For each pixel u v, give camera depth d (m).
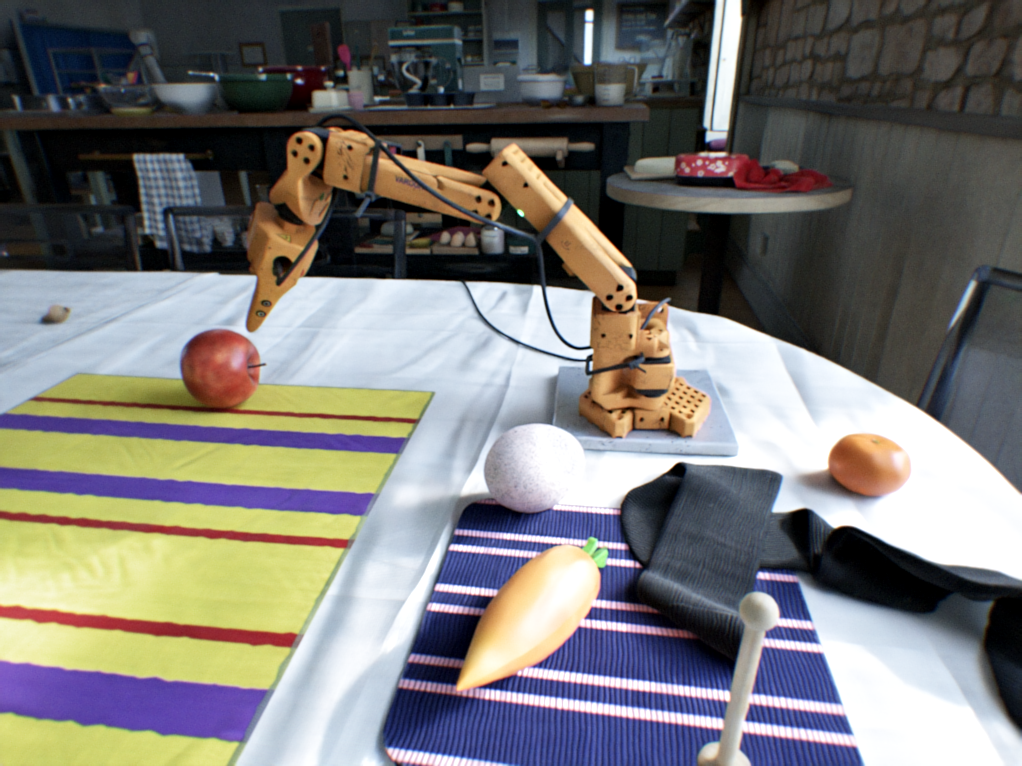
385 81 7.164
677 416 0.521
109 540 0.433
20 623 0.366
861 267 1.921
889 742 0.291
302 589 0.387
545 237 0.457
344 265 2.453
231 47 9.397
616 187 1.621
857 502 0.456
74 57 7.403
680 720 0.299
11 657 0.344
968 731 0.295
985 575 0.358
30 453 0.541
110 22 8.825
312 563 0.408
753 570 0.382
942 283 1.453
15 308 0.914
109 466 0.519
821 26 2.568
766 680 0.318
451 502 0.466
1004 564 0.394
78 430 0.576
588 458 0.517
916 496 0.461
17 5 7.444
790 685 0.315
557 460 0.419
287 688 0.324
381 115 2.172
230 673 0.332
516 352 0.726
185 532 0.439
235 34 9.313
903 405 0.588
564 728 0.297
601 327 0.486
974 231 1.337
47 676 0.333
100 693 0.322
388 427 0.570
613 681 0.320
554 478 0.417
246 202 5.827
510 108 2.264
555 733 0.295
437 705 0.309
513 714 0.304
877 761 0.283
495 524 0.436
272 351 0.744
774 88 3.285
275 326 0.823
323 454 0.530
